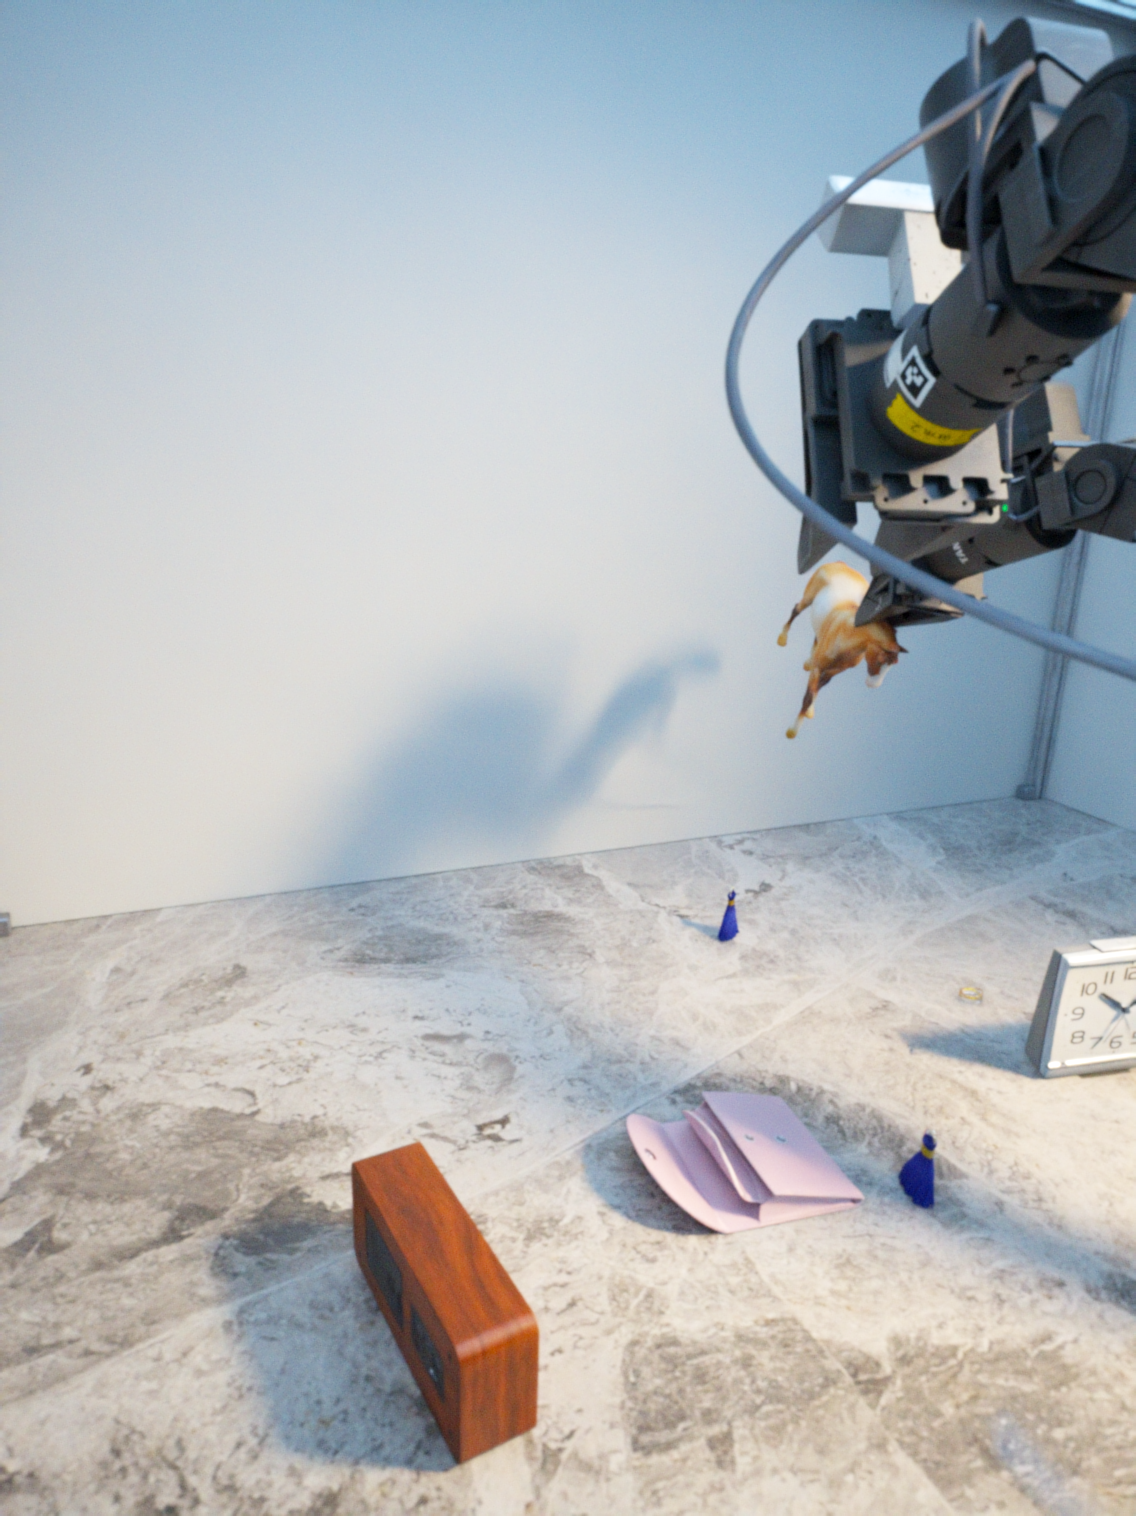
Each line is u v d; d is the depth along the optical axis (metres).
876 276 1.133
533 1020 0.838
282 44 0.853
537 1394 0.470
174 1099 0.721
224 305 0.892
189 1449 0.467
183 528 0.930
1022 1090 0.760
